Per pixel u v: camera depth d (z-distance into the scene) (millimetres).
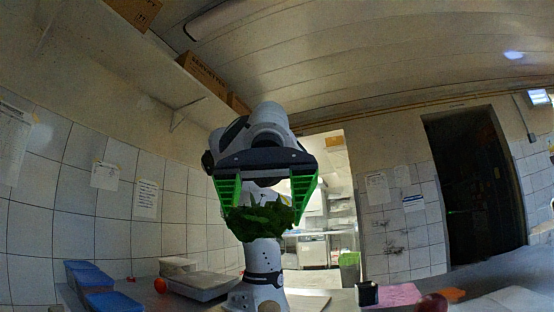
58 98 482
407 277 1371
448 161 3915
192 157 1327
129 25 556
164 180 1052
